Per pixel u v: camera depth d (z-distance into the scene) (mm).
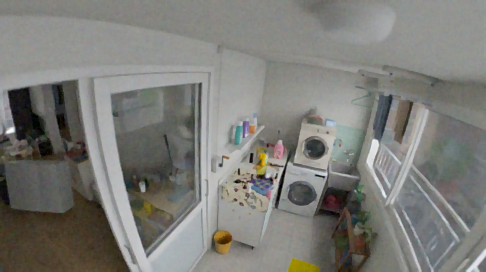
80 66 537
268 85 3039
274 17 551
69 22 449
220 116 1772
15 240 1447
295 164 2740
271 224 2678
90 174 2495
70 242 1790
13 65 323
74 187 2669
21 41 324
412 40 429
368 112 2565
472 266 422
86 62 560
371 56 903
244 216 2059
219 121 1774
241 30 809
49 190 2015
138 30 739
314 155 2630
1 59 284
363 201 2142
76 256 1643
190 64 1178
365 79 2444
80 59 534
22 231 1620
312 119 2539
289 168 2712
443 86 918
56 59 450
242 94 2202
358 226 1754
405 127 1349
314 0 361
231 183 2089
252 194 1924
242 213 2055
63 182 2196
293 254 2165
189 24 723
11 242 1390
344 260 1624
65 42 461
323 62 1862
